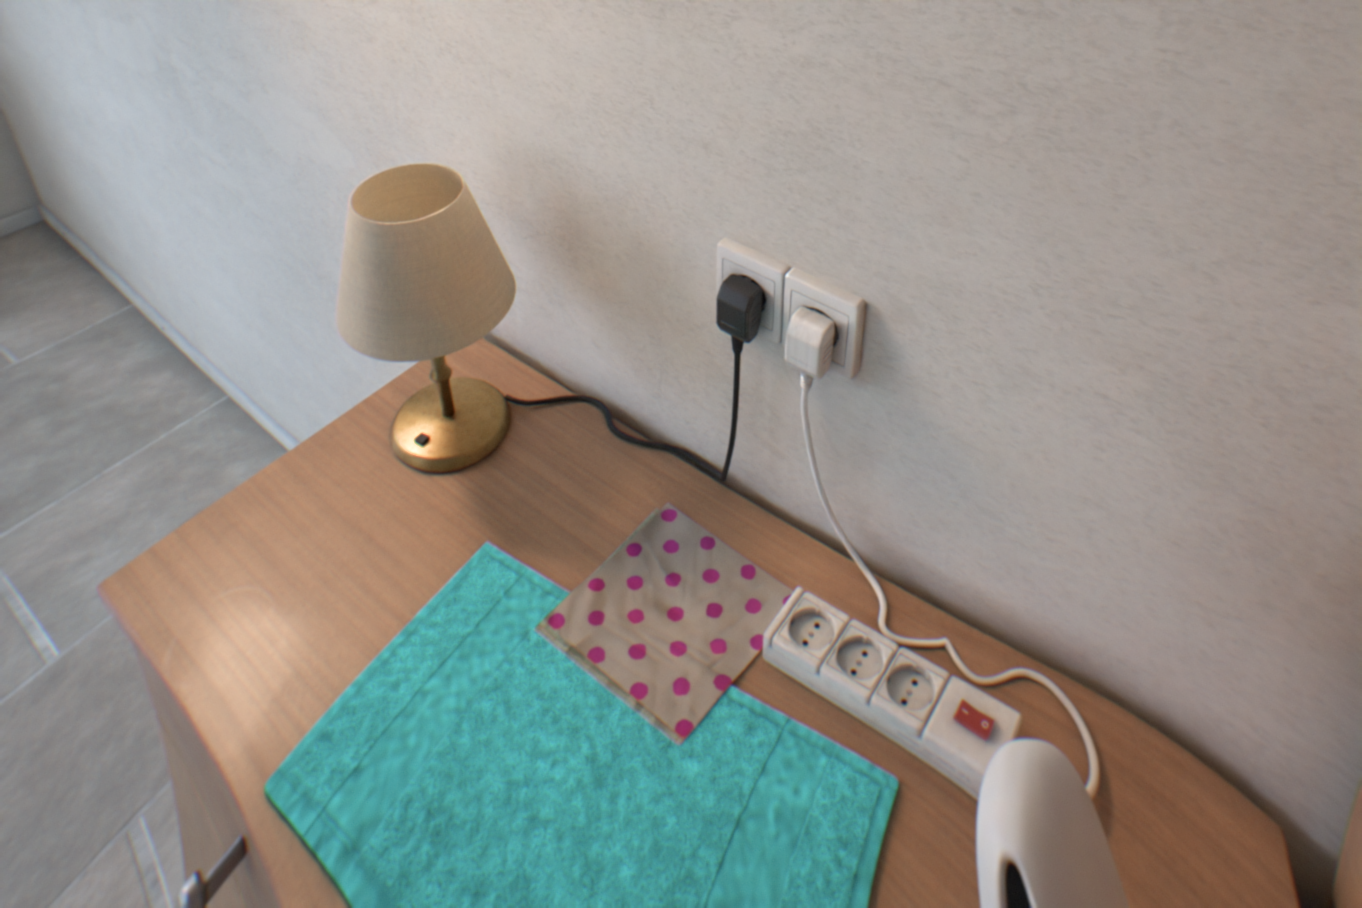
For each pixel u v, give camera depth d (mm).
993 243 607
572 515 837
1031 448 653
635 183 807
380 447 897
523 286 984
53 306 2090
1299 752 613
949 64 576
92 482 1653
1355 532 528
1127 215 543
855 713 664
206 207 1514
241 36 1173
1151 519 613
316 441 898
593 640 716
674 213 791
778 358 780
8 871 1237
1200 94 492
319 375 1485
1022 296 609
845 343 708
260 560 767
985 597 741
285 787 619
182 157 1497
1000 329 630
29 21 1803
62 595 1476
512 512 836
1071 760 643
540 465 888
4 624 1454
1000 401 654
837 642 690
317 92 1100
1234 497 568
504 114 886
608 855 582
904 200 637
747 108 693
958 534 731
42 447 1726
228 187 1410
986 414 666
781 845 588
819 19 622
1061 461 641
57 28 1698
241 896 740
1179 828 618
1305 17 448
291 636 707
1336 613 556
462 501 844
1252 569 580
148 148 1600
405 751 632
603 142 812
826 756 638
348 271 777
